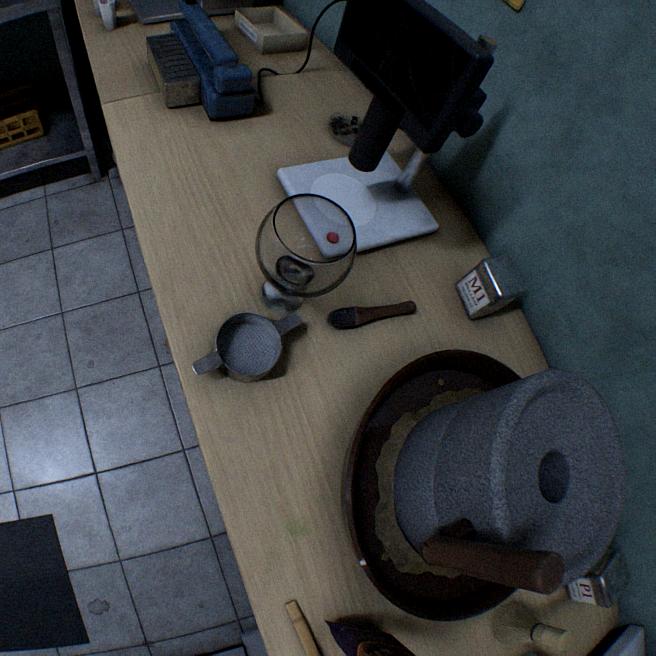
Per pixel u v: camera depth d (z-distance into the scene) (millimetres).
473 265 520
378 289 503
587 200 333
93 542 1081
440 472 293
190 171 590
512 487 226
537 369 446
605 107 265
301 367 459
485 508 222
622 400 319
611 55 228
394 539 349
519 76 368
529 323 479
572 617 282
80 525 1104
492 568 160
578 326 387
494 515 212
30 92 1707
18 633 930
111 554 1066
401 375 404
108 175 1696
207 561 1058
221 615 981
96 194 1650
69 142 1523
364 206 533
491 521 214
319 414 434
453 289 502
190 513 1124
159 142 619
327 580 353
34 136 1528
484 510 223
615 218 299
